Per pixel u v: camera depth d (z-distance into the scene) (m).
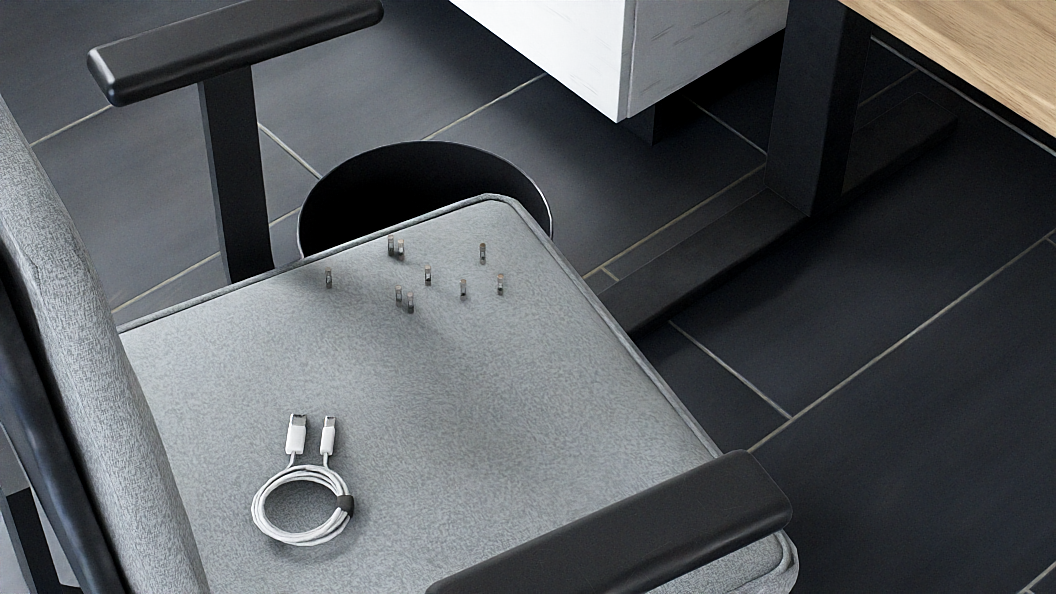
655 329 2.163
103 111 2.410
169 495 1.020
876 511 1.988
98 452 0.961
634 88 2.278
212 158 1.535
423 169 1.966
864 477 2.019
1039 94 1.340
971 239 2.272
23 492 1.213
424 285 1.552
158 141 2.373
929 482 2.016
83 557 1.024
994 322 2.178
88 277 0.873
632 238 2.265
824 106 2.124
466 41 2.518
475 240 1.599
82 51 2.492
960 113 2.431
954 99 2.450
